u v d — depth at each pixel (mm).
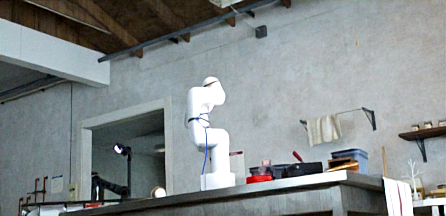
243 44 5265
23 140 6986
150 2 5270
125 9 5613
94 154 9528
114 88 6201
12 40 5329
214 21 5297
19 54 5360
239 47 5287
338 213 1939
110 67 6302
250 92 5119
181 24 5606
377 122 4364
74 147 6410
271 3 5162
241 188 2129
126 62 6164
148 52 5991
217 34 5474
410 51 4316
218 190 2190
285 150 4795
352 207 2027
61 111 6663
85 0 5501
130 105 6006
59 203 4984
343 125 4525
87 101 6425
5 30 5290
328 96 4650
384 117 4339
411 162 4160
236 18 5371
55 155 6579
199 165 5312
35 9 5668
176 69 5710
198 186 5273
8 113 7272
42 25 5697
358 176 1977
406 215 2265
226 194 2164
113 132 8638
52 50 5689
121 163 9999
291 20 5000
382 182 2160
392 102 4324
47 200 6511
